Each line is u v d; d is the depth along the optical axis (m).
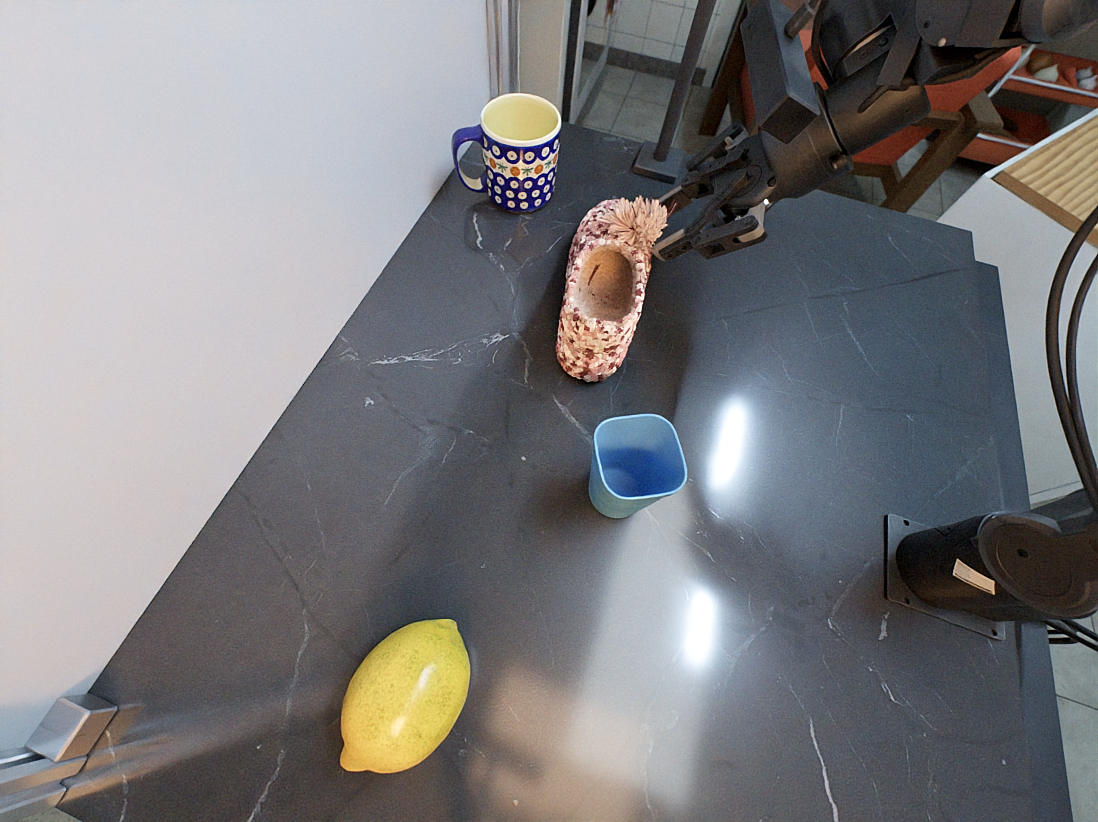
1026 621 0.395
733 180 0.407
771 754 0.342
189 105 0.272
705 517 0.420
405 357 0.482
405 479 0.423
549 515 0.414
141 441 0.314
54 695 0.315
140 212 0.266
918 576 0.383
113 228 0.256
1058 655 1.225
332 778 0.324
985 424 0.478
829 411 0.476
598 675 0.359
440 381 0.471
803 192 0.390
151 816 0.310
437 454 0.436
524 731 0.341
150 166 0.263
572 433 0.452
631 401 0.471
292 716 0.339
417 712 0.287
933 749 0.348
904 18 0.306
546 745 0.338
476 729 0.340
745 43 0.353
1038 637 0.389
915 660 0.374
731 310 0.531
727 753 0.341
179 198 0.285
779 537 0.415
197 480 0.373
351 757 0.290
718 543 0.410
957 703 0.362
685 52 0.515
